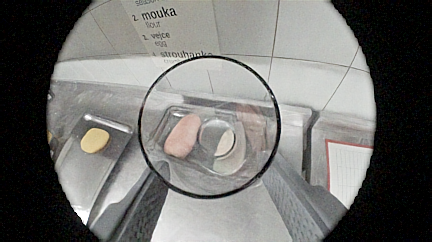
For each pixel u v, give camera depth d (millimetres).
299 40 235
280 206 72
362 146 311
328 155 323
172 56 362
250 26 246
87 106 618
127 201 61
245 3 217
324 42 220
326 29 202
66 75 729
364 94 260
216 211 310
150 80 495
